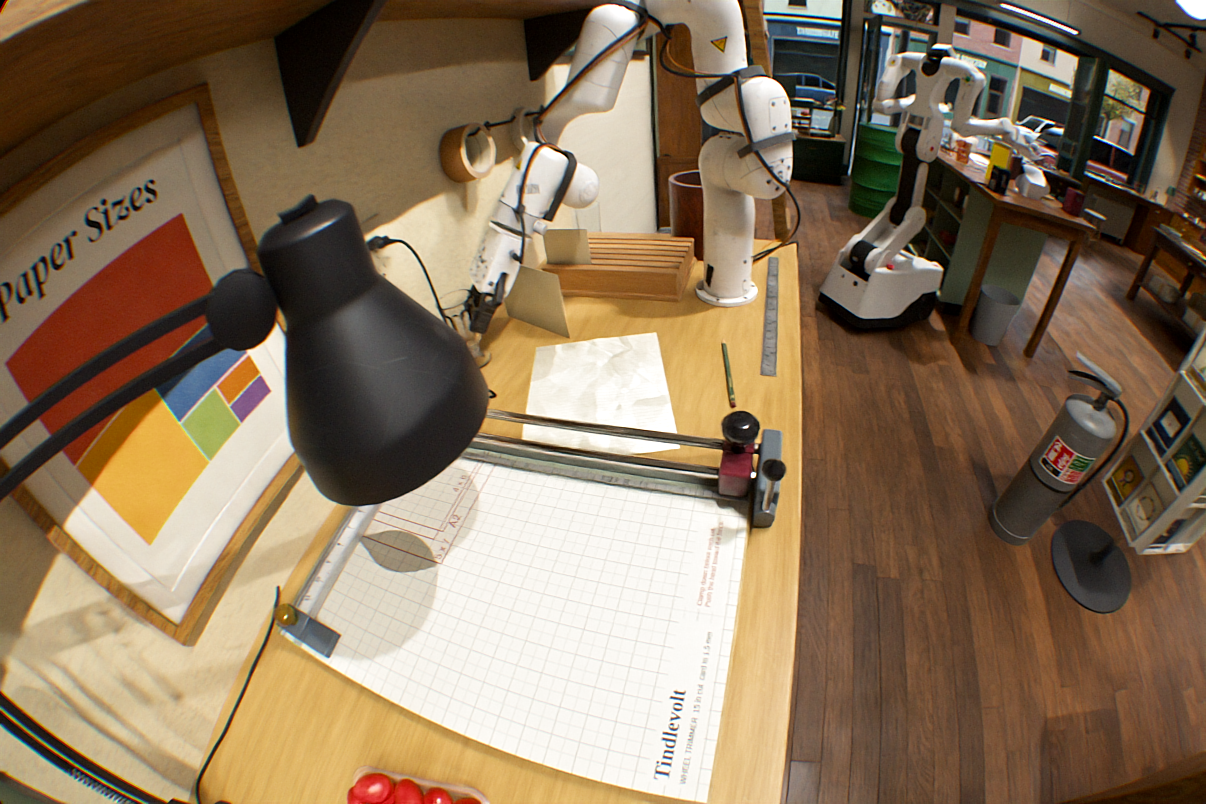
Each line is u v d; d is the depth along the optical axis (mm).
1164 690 839
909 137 1906
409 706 302
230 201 270
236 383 326
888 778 881
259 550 362
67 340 120
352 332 188
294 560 417
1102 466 1086
